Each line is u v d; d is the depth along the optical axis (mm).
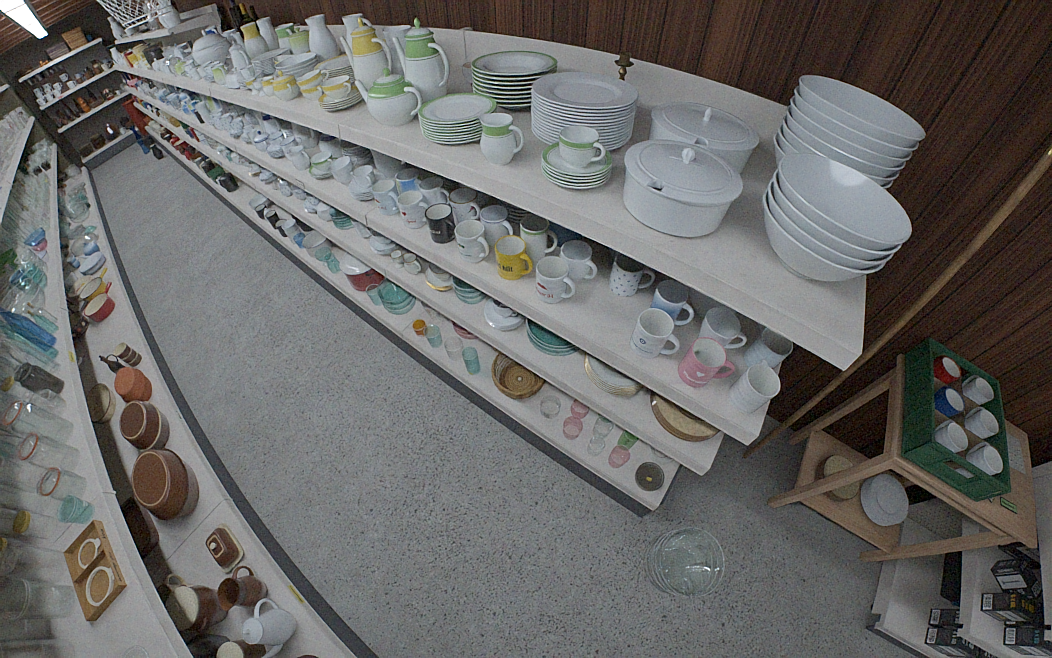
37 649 494
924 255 757
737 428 743
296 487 1432
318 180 1325
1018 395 734
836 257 434
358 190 1194
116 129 3927
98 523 709
